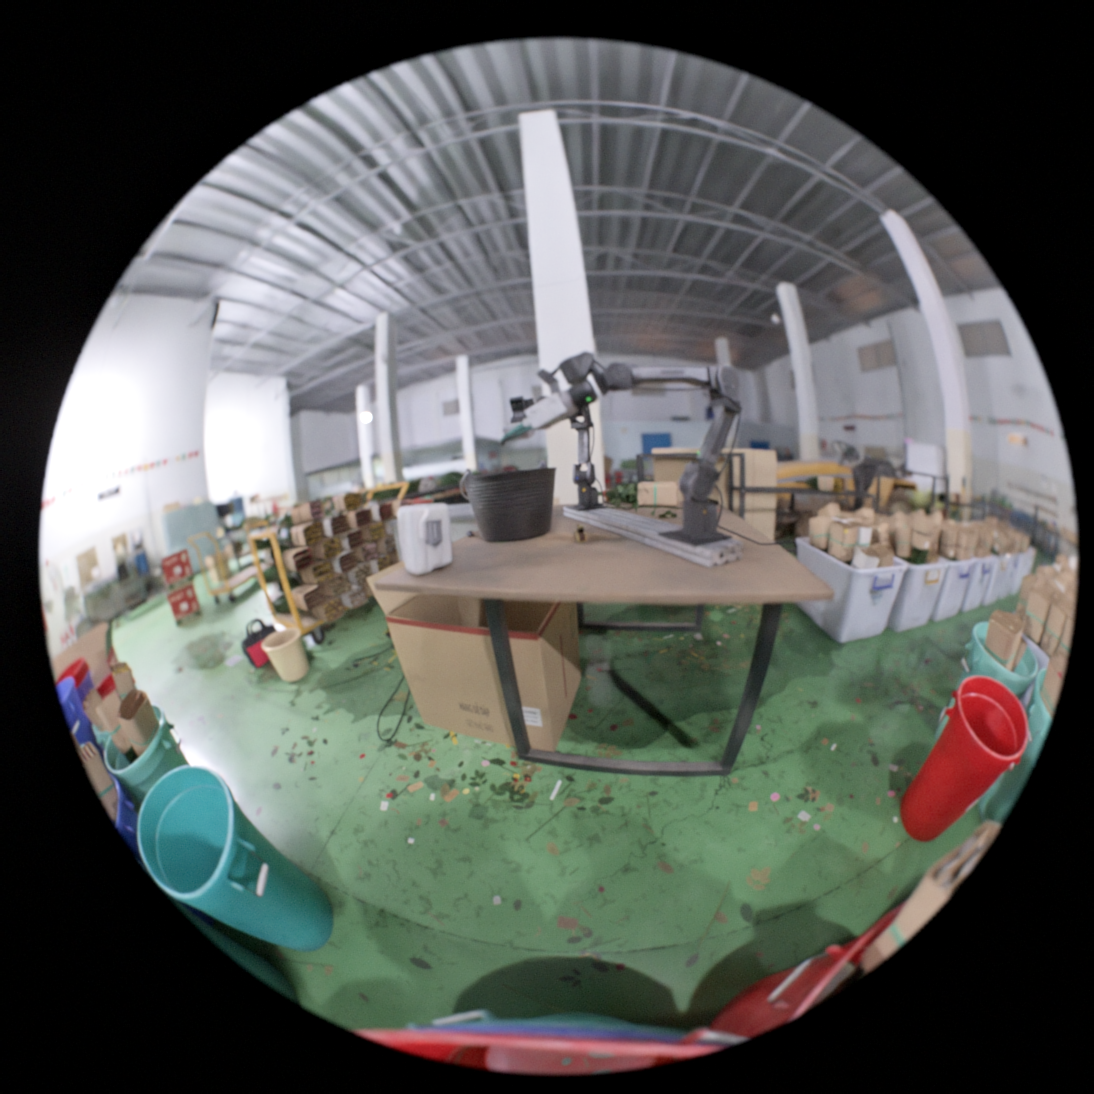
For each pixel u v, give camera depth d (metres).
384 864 0.549
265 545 1.666
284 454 11.542
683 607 2.087
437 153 2.346
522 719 0.976
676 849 0.611
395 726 1.178
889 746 0.618
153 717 0.292
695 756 0.945
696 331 13.047
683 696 1.271
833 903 0.219
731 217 4.144
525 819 0.778
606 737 1.109
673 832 0.671
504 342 16.096
